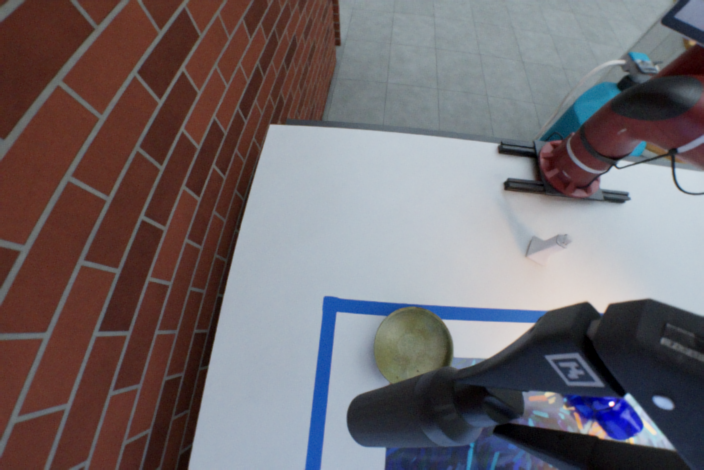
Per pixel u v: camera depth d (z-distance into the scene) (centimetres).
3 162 25.6
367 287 63.8
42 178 29.7
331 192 73.2
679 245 69.6
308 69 145.4
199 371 69.8
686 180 78.8
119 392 43.6
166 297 55.3
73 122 32.5
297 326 60.0
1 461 26.4
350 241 68.0
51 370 32.1
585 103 137.3
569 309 11.8
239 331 59.1
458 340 59.5
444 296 63.3
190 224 61.9
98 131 36.3
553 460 14.9
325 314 61.2
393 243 68.1
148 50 42.7
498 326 60.8
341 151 78.4
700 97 36.6
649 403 8.3
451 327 60.6
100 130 36.6
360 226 69.6
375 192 73.4
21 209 27.8
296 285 63.6
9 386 27.3
